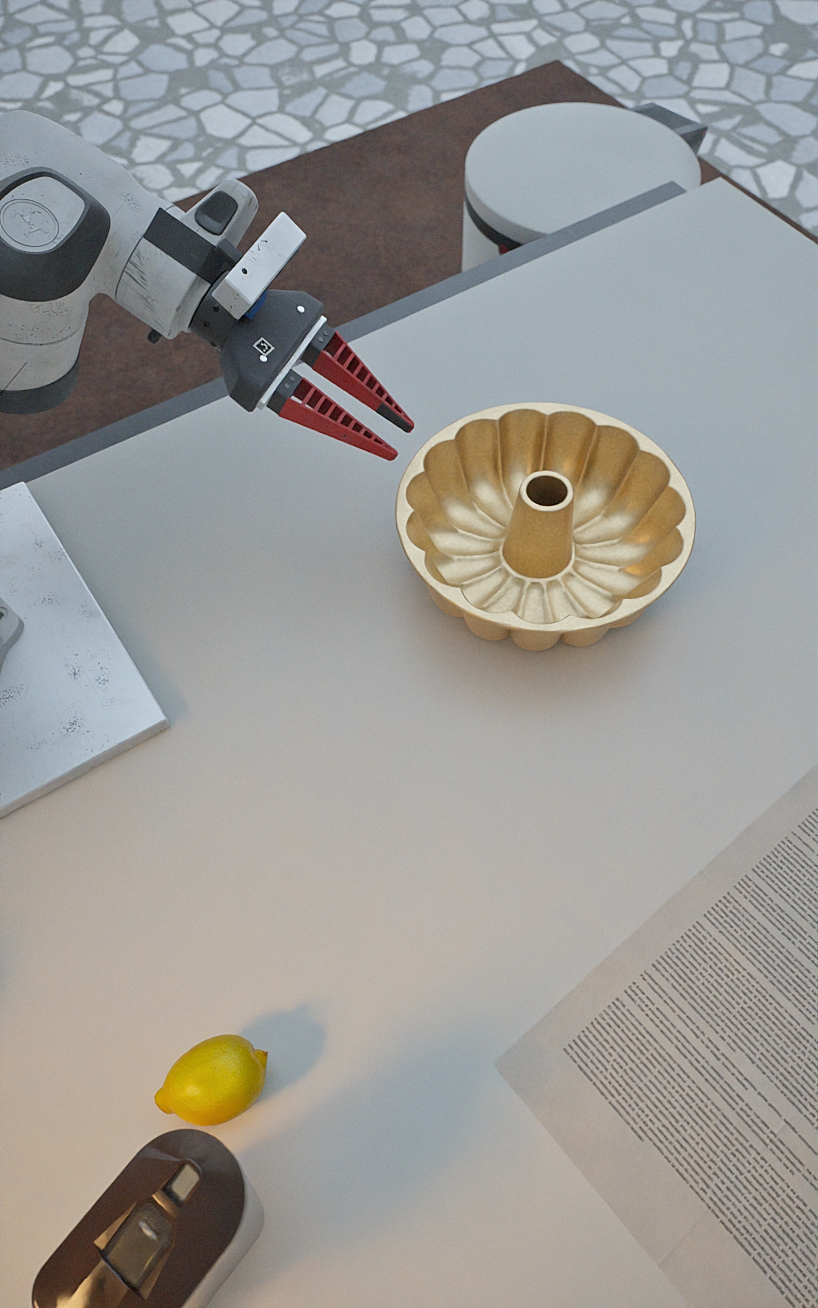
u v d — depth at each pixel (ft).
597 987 2.172
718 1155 1.994
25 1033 2.122
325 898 2.280
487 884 2.298
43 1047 2.106
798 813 2.396
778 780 2.444
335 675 2.609
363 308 7.469
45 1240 1.916
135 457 3.038
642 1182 1.968
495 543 2.811
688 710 2.551
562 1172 1.978
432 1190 1.961
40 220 2.122
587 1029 2.124
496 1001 2.156
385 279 7.654
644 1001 2.156
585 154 4.561
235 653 2.647
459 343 3.324
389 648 2.656
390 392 3.196
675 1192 1.959
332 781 2.441
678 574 2.491
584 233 3.663
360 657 2.640
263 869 2.318
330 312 7.444
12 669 2.563
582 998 2.159
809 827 2.376
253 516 2.911
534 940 2.228
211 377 7.057
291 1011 2.145
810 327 3.361
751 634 2.680
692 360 3.274
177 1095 1.927
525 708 2.554
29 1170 1.980
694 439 3.079
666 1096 2.053
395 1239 1.916
